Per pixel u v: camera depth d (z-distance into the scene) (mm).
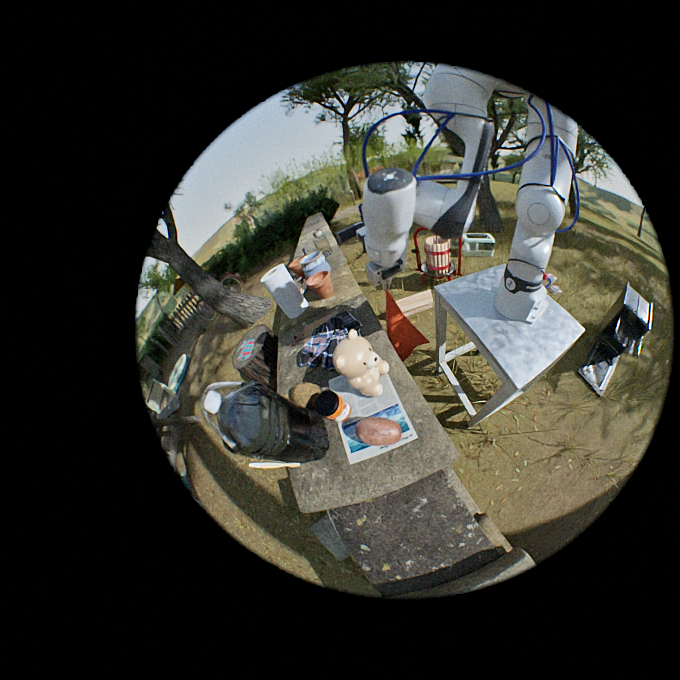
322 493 271
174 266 825
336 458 333
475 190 214
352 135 9093
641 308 497
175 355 2413
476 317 508
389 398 422
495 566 105
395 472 303
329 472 309
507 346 425
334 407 344
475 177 195
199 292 1232
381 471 307
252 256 3613
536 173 178
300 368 525
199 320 3266
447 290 609
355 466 318
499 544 170
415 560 175
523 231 338
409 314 1604
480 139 144
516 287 409
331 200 3848
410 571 148
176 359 2218
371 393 401
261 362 1036
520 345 418
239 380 1412
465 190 218
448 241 1457
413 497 306
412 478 290
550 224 207
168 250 673
